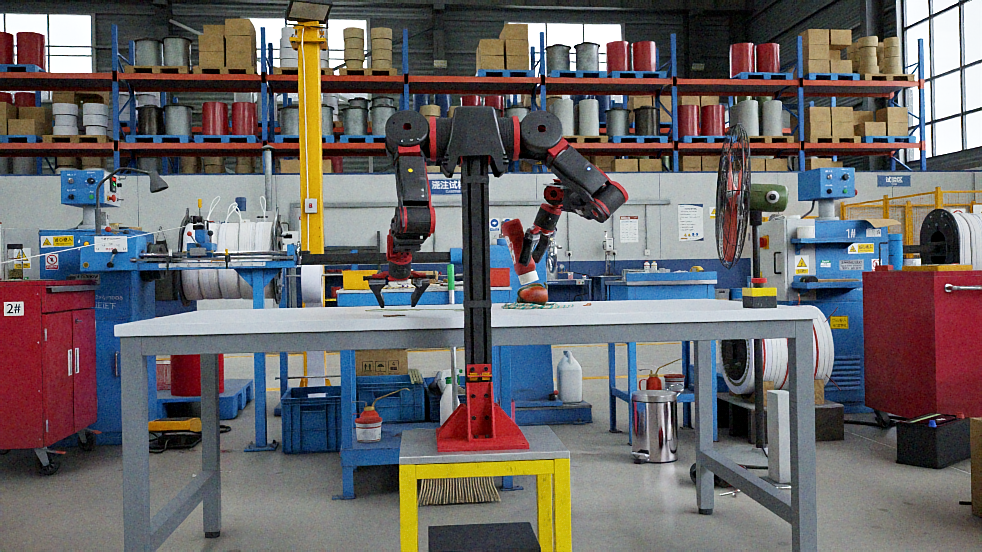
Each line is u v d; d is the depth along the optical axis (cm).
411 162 193.4
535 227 216.9
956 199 1465.0
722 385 596.4
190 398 519.3
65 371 398.8
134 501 208.0
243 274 432.2
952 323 398.3
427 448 191.3
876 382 447.2
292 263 428.8
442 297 336.7
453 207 1355.4
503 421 198.9
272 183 1320.0
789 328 223.8
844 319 499.8
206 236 429.8
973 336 399.5
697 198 1406.5
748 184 376.9
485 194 198.8
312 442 418.5
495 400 386.1
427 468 183.3
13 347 375.0
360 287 333.7
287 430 416.3
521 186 1369.4
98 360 447.1
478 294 198.6
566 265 1378.0
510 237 222.1
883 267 449.0
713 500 301.6
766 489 247.0
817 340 427.5
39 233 444.8
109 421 447.6
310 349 212.1
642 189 1394.7
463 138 196.0
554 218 217.1
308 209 608.8
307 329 211.1
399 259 211.9
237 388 558.0
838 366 499.1
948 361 398.0
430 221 188.2
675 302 278.6
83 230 447.6
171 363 531.3
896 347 428.5
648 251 1390.2
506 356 340.4
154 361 492.1
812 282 479.8
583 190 196.2
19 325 375.4
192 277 460.9
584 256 1381.9
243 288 466.9
